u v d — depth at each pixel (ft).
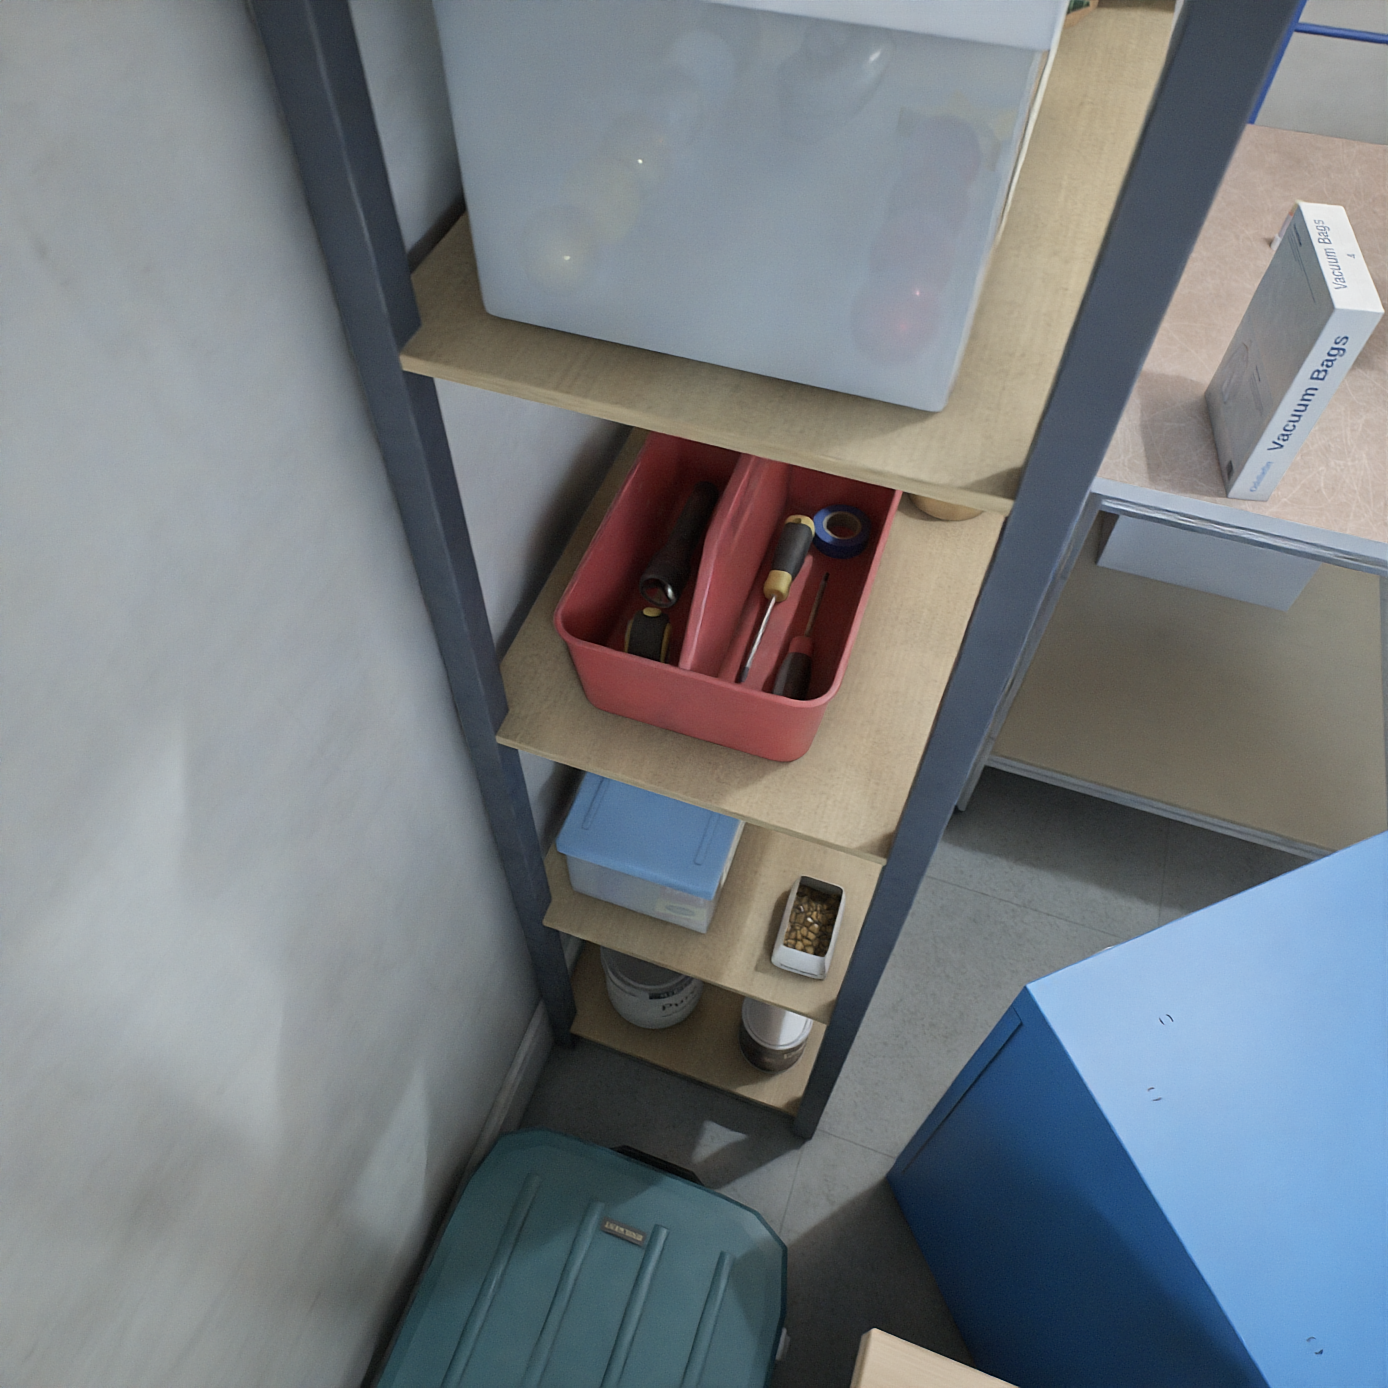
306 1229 3.382
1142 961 3.252
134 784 1.998
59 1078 2.028
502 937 4.536
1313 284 3.694
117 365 1.681
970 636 2.170
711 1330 4.235
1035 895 6.291
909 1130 5.537
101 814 1.935
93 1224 2.267
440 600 2.764
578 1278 4.357
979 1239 4.341
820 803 3.114
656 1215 4.490
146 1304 2.568
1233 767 5.907
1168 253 1.449
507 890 4.417
